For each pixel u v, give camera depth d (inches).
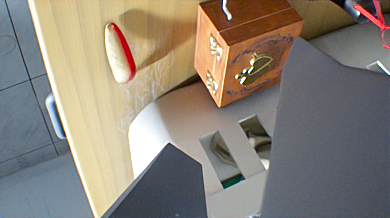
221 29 10.40
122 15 9.97
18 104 63.02
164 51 11.74
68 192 74.28
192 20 11.25
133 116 13.53
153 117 12.48
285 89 2.29
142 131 12.53
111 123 13.28
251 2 10.92
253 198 10.84
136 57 11.40
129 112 13.26
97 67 10.99
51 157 78.38
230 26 10.46
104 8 9.54
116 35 10.19
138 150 12.64
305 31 14.23
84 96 11.65
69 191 74.40
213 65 11.44
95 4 9.32
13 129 66.94
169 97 12.76
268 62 11.32
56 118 25.97
